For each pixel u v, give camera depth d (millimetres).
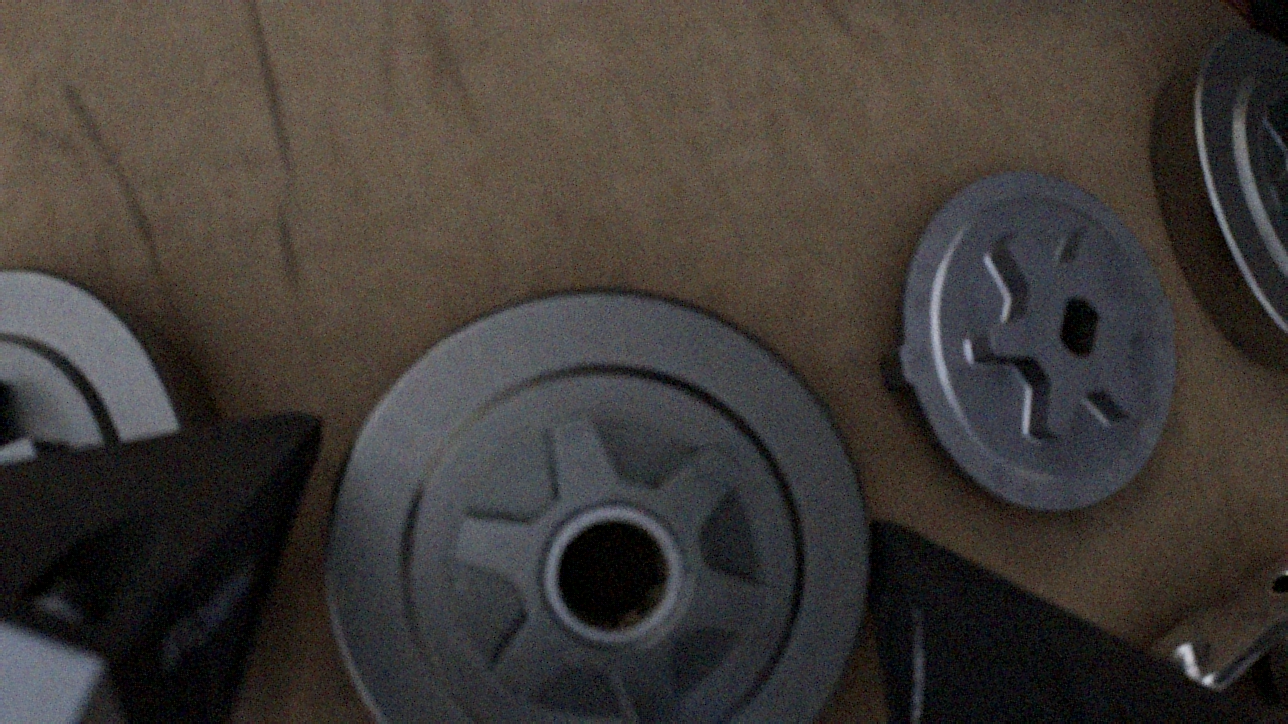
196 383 122
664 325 115
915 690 98
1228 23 157
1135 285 131
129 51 132
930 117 143
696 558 98
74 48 131
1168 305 132
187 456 87
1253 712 127
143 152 130
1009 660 81
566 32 139
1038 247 130
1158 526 135
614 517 99
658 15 141
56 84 130
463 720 105
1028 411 125
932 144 142
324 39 135
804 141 139
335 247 130
